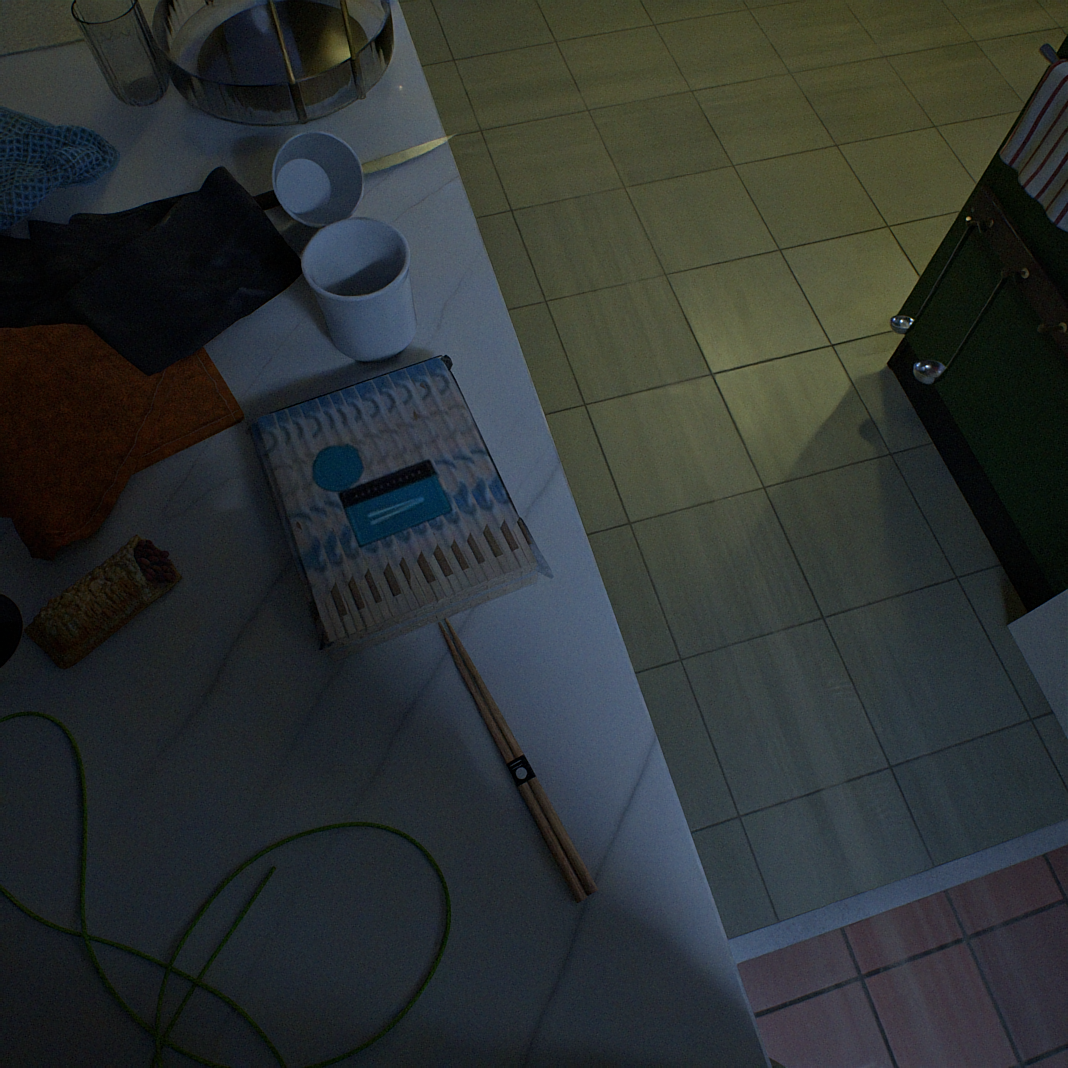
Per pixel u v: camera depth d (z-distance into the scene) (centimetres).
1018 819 146.3
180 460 70.1
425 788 59.2
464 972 54.2
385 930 55.2
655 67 229.4
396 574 61.4
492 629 64.2
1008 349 149.3
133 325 72.8
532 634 64.1
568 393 183.1
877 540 169.1
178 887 56.1
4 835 57.3
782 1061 130.3
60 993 53.3
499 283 195.9
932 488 174.3
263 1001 53.3
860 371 186.7
